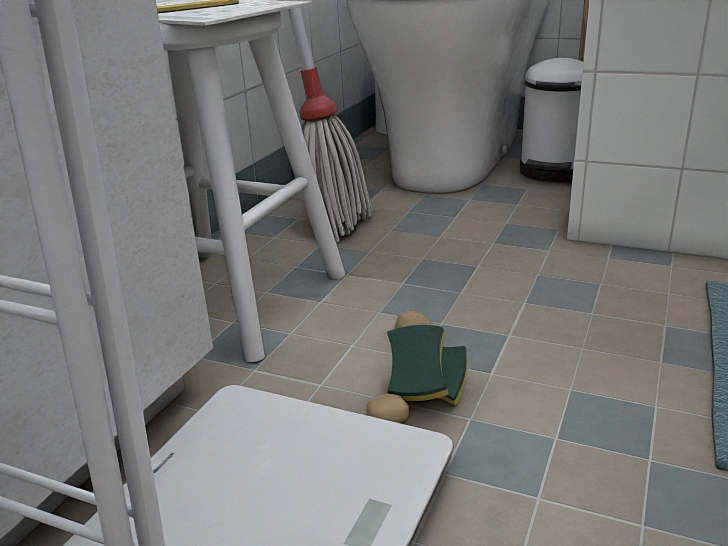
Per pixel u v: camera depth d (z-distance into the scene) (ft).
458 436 2.700
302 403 2.769
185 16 2.826
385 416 2.672
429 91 4.589
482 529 2.292
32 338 2.033
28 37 0.897
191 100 3.634
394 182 5.248
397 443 2.535
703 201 3.840
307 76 4.167
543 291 3.686
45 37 0.952
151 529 1.290
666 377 2.976
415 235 4.400
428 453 2.481
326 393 2.983
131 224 2.342
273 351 3.294
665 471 2.489
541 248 4.151
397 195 5.041
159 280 2.515
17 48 0.892
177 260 2.593
